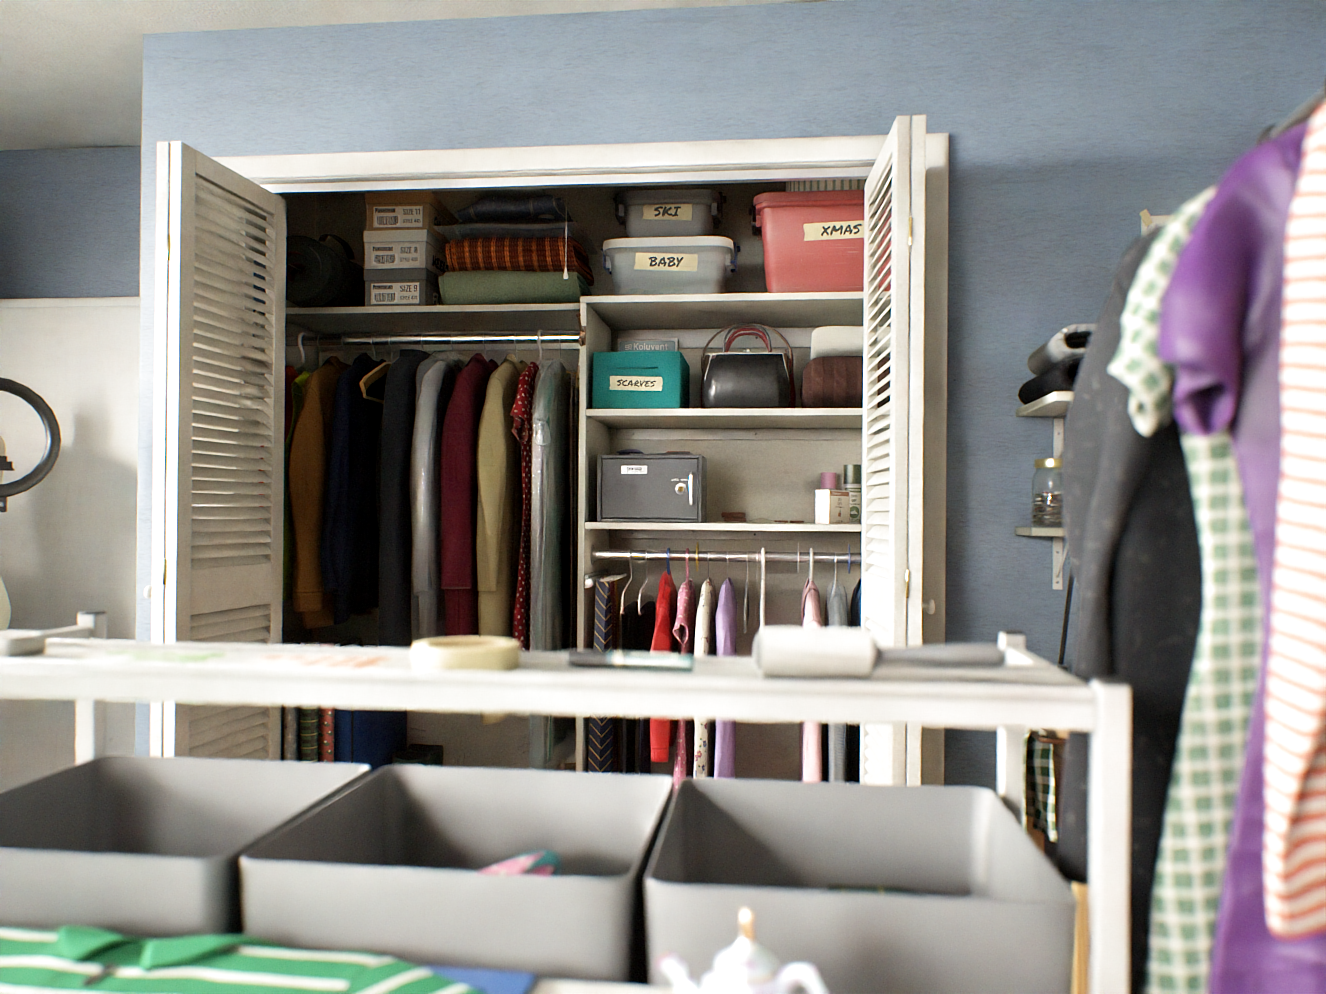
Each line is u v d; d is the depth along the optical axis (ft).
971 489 8.332
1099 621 3.291
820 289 9.830
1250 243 2.631
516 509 10.277
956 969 2.928
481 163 8.782
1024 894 3.484
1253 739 2.614
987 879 4.039
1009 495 8.298
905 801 4.148
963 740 8.327
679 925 3.010
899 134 7.175
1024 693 2.884
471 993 2.745
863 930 2.952
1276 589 2.176
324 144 8.986
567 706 3.036
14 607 11.284
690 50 8.619
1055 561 8.234
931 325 8.338
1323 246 2.141
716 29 8.595
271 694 3.142
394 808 4.388
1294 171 2.574
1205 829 2.965
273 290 9.061
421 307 10.371
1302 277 2.178
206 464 8.143
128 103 10.761
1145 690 3.422
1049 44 8.283
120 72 10.002
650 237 10.159
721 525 9.680
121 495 11.189
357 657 3.527
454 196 11.558
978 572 8.322
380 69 8.931
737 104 8.571
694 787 4.236
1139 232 8.194
